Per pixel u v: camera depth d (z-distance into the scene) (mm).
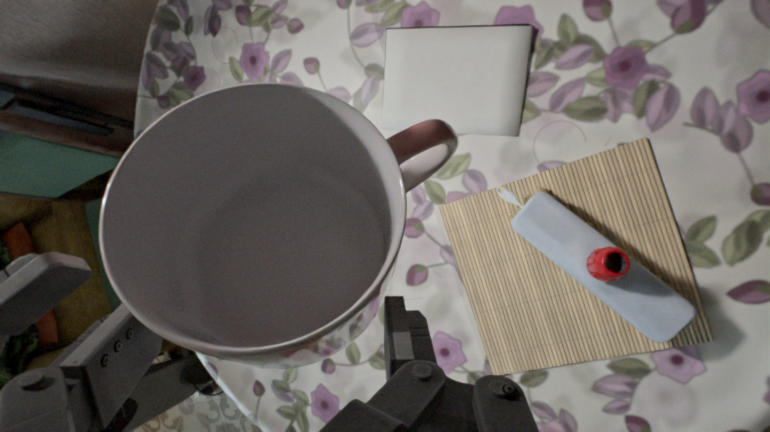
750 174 501
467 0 601
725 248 517
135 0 1008
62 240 1447
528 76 581
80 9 982
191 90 806
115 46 1151
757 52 487
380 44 656
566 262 526
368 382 725
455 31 600
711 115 509
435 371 109
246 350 118
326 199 198
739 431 521
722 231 517
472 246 630
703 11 502
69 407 97
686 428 550
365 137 154
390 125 660
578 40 554
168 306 148
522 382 627
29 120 924
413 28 624
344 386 744
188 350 1929
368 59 665
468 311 646
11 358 1361
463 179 629
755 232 504
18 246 1452
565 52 561
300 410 786
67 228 1427
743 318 517
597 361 585
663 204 533
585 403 596
